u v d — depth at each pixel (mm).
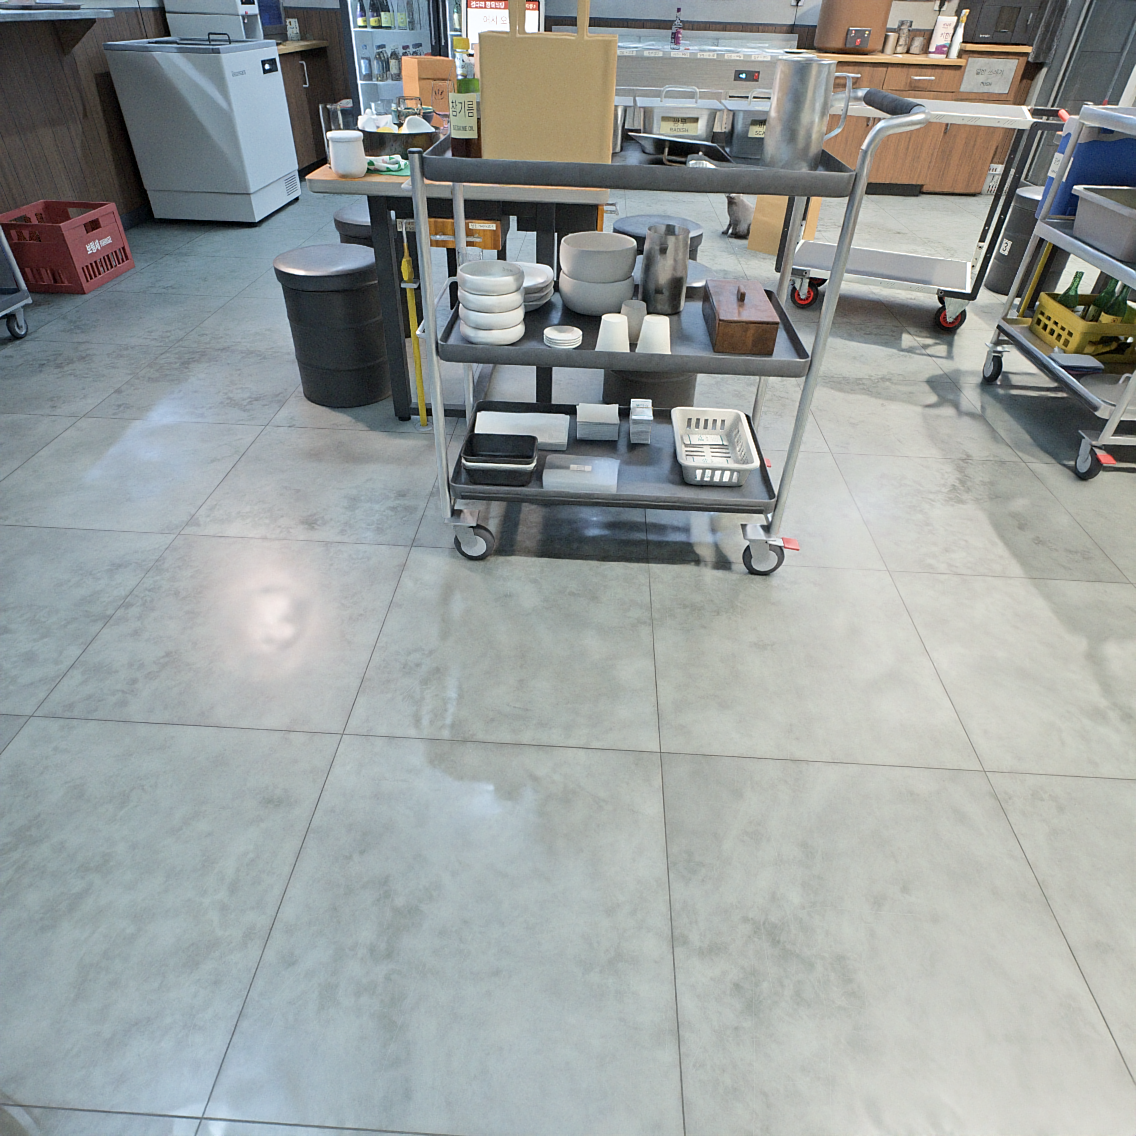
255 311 3158
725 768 1341
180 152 4021
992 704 1482
